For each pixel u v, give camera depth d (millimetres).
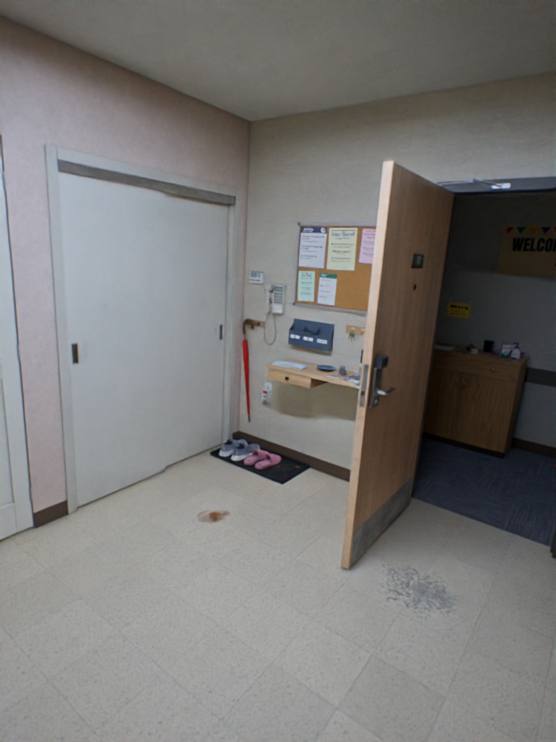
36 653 1831
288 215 3353
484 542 2752
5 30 2060
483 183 2380
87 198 2528
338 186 3078
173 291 3197
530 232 3901
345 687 1761
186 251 3223
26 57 2148
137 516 2814
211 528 2734
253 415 3893
